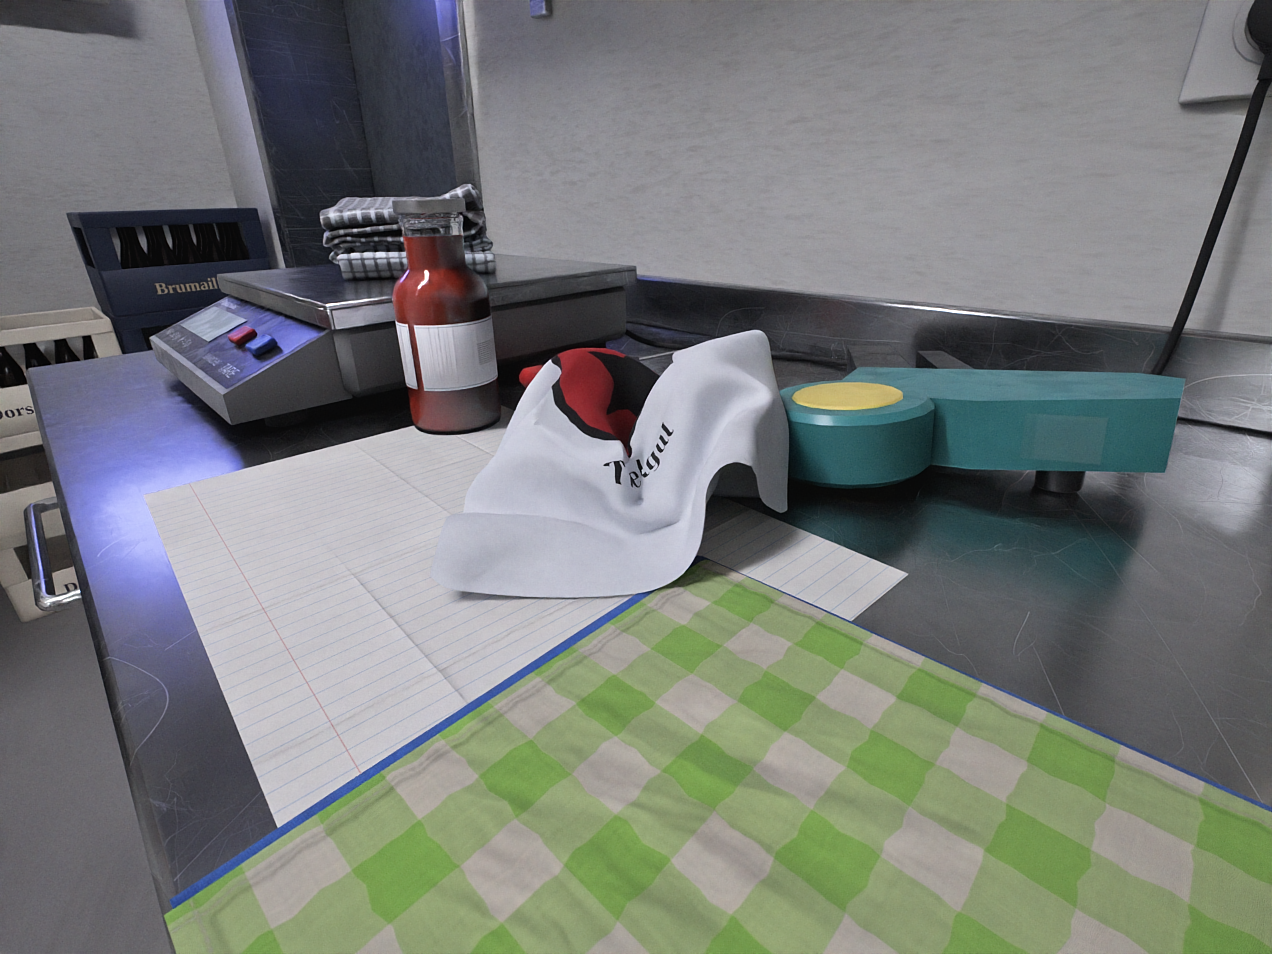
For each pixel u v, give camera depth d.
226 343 0.511
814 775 0.174
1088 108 0.439
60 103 1.648
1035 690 0.205
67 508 0.345
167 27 1.749
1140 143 0.425
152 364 0.651
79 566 0.292
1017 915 0.140
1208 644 0.223
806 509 0.324
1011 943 0.135
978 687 0.203
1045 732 0.186
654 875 0.150
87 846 1.073
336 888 0.148
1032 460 0.325
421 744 0.188
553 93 0.816
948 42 0.487
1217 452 0.380
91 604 0.263
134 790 0.181
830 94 0.563
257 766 0.184
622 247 0.808
